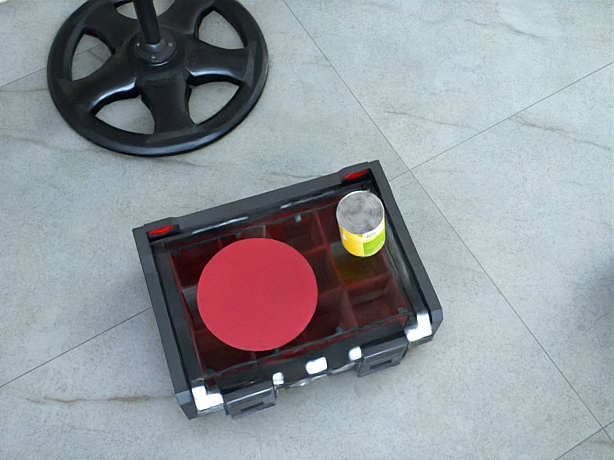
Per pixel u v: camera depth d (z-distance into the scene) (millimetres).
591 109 1589
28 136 1528
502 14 1691
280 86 1595
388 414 1309
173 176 1497
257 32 1626
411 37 1658
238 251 1269
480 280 1419
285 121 1558
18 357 1336
